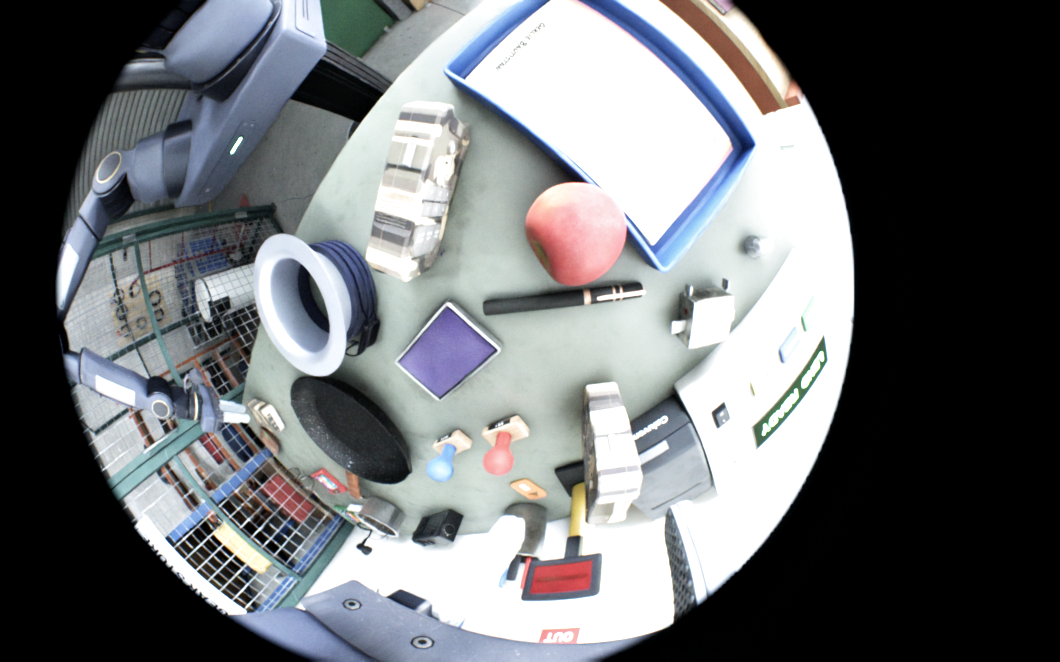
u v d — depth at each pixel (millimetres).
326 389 341
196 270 1380
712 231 148
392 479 334
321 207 263
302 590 299
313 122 1207
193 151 223
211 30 65
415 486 370
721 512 92
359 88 569
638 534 173
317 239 277
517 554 221
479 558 57
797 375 72
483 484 315
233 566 374
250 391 499
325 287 193
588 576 94
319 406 366
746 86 108
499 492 312
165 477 647
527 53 151
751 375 119
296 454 521
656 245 170
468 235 223
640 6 91
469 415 279
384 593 277
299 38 154
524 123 156
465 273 233
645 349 198
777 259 114
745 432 110
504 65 161
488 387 260
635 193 162
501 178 200
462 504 350
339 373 330
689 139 128
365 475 357
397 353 284
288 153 1322
